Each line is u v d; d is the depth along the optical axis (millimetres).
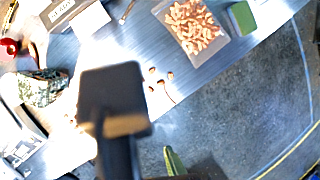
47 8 266
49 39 361
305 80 1518
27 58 367
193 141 1568
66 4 270
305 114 1684
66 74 383
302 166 2111
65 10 273
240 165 1771
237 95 1466
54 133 440
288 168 2016
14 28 336
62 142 451
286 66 1433
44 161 470
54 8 269
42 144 425
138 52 395
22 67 372
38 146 421
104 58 392
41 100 275
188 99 1429
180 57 407
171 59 407
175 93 433
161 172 1660
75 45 375
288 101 1569
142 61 402
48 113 419
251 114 1550
